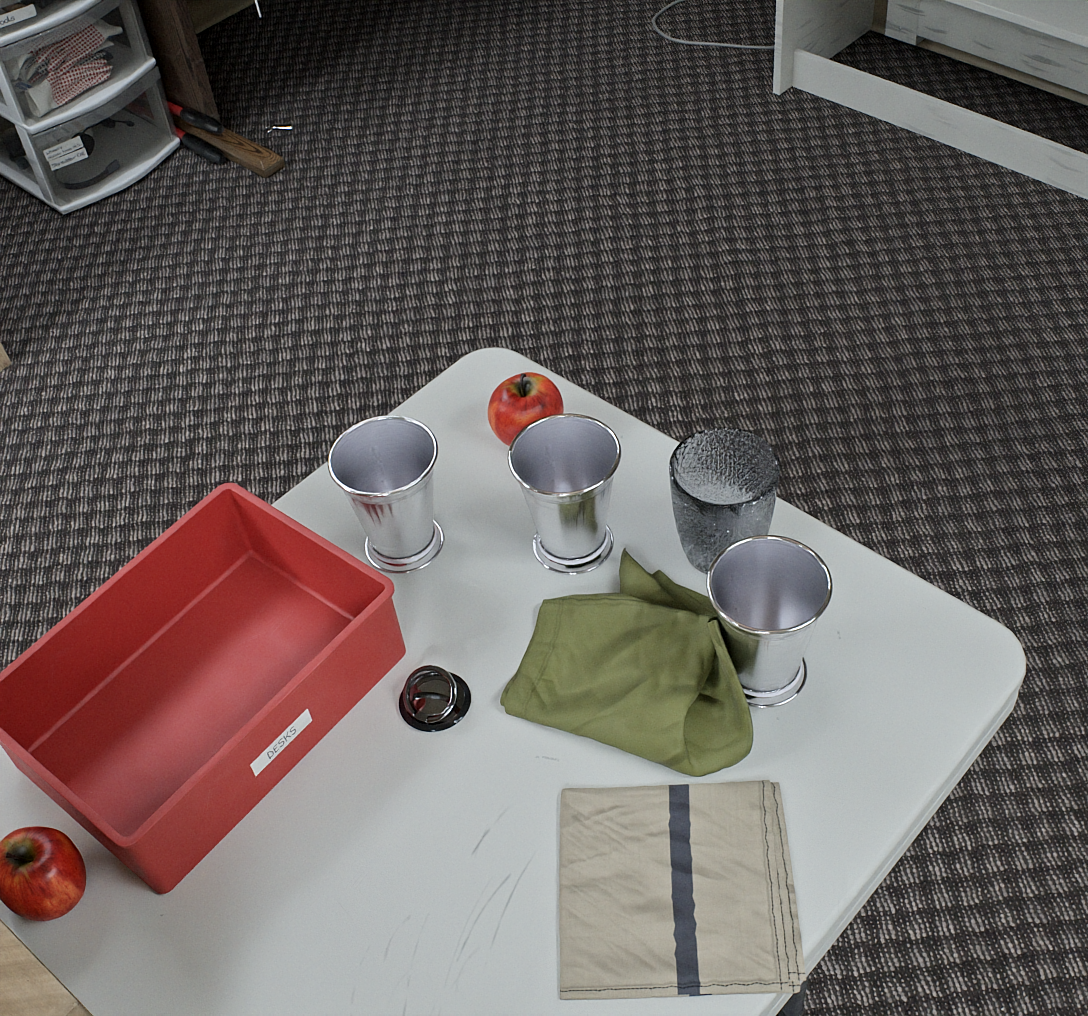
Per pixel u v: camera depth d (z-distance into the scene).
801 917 0.872
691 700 0.961
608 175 2.761
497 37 3.210
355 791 0.968
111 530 2.194
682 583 1.072
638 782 0.953
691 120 2.880
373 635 0.994
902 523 2.057
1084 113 2.792
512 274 2.560
